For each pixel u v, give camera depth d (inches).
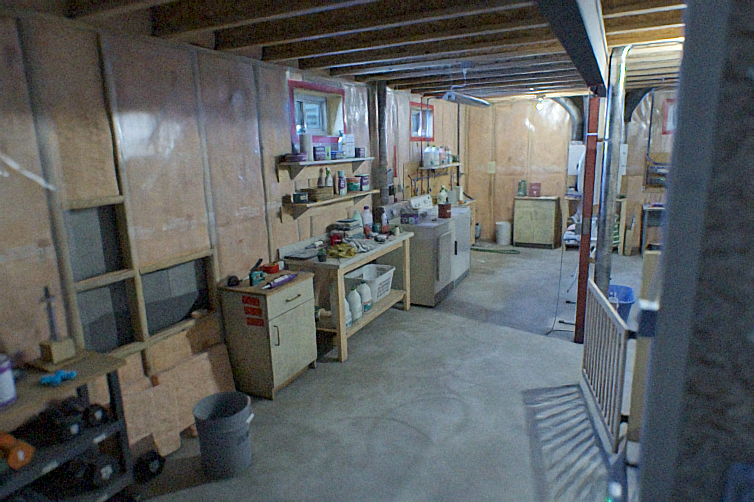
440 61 157.44
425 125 273.99
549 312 193.22
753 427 53.52
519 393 131.60
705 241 52.01
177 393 117.44
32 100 88.43
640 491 60.70
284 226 157.30
